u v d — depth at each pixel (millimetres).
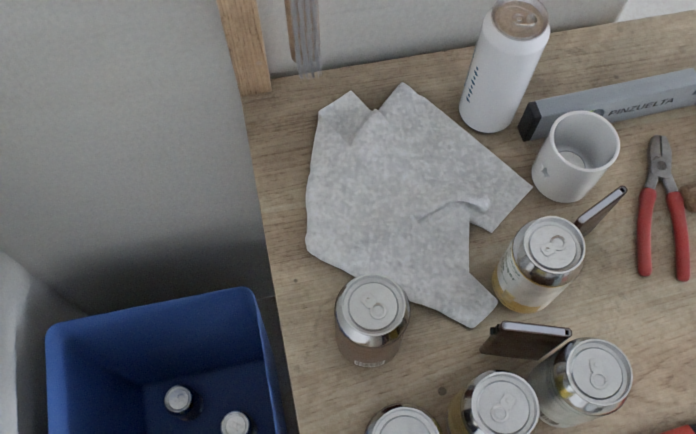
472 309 683
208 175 1010
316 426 640
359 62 834
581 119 702
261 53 716
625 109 758
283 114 774
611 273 710
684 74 750
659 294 703
